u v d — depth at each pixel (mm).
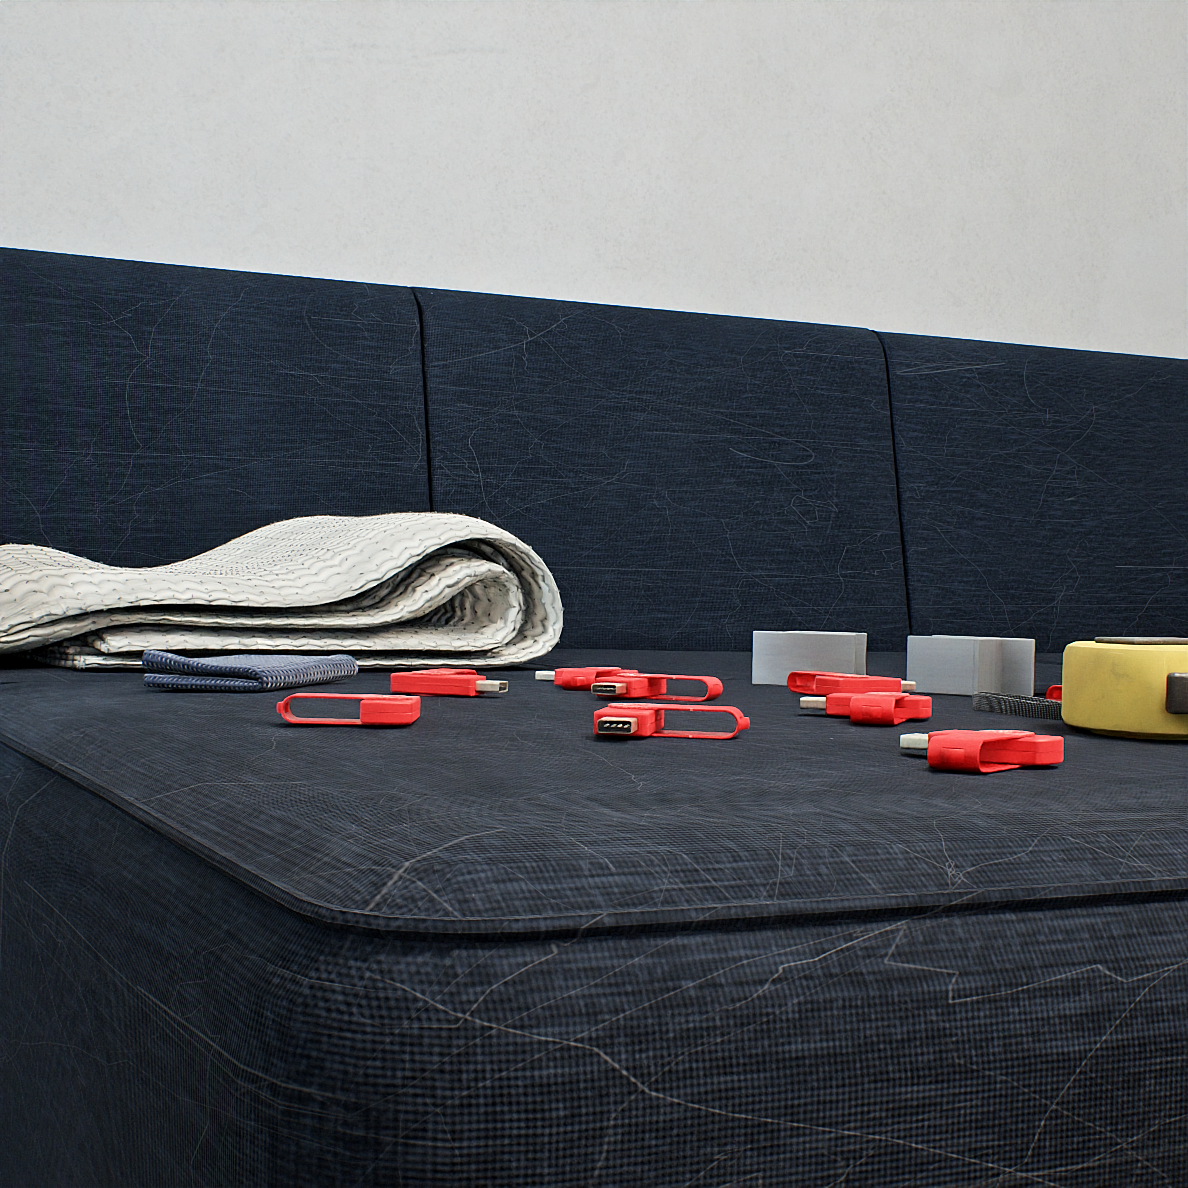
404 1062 370
